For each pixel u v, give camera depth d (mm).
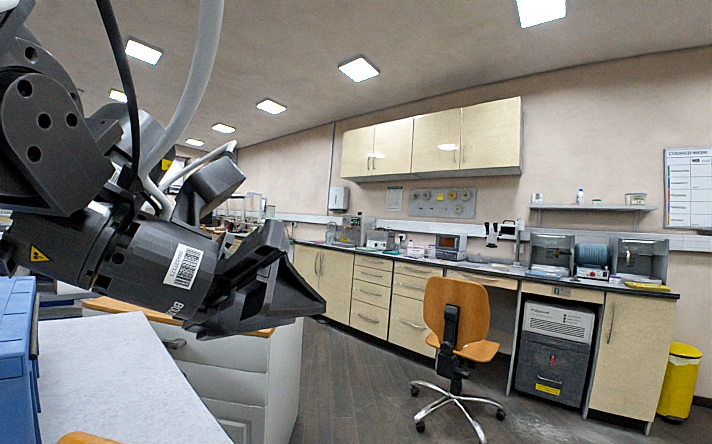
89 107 3593
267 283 148
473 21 1715
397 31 1905
